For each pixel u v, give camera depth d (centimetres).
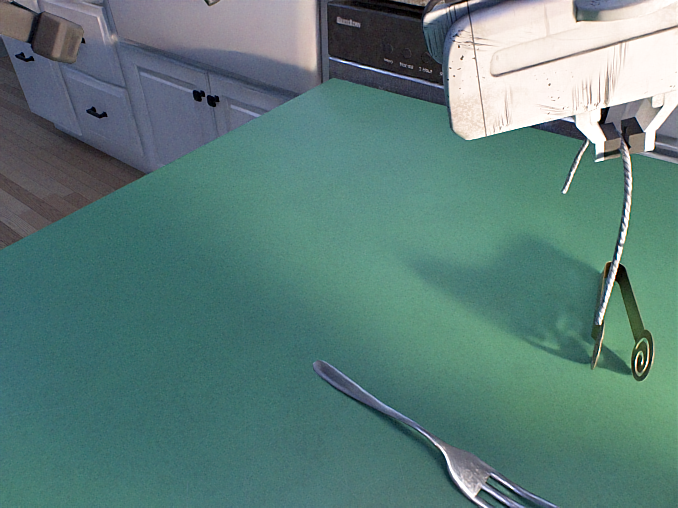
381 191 73.8
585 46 29.4
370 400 46.5
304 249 64.0
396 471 42.0
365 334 53.2
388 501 40.2
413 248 63.9
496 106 32.0
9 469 42.7
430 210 70.1
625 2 26.5
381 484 41.2
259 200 72.5
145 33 161.9
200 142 176.4
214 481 41.6
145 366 50.5
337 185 75.2
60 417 46.3
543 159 80.1
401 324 54.2
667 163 78.6
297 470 42.2
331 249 63.9
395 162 80.1
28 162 241.1
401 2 105.0
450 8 29.6
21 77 239.8
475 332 53.3
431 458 42.8
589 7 27.3
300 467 42.4
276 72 135.2
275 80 136.9
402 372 49.5
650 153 92.6
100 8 175.1
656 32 28.5
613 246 63.6
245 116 155.1
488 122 32.8
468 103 32.0
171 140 187.1
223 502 40.3
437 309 55.8
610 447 43.4
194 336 53.4
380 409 45.6
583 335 52.8
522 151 82.1
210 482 41.5
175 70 165.2
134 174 231.8
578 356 50.7
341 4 114.3
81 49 194.6
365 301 56.9
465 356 50.9
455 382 48.6
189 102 169.1
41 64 220.9
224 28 139.0
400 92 115.4
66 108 227.6
